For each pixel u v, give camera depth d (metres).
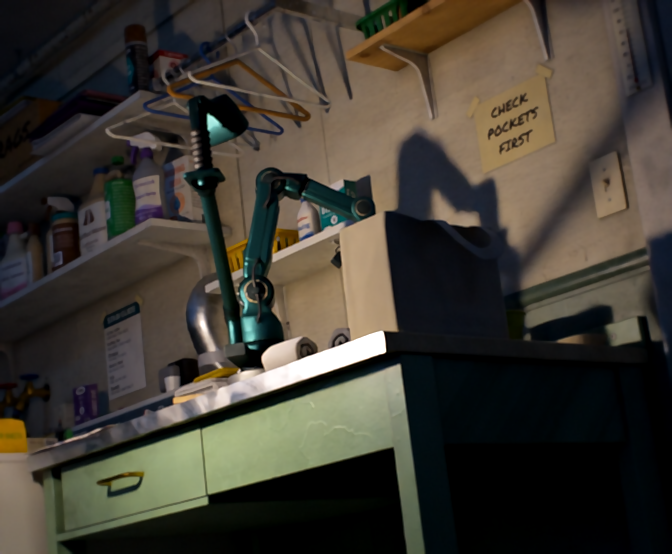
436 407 2.053
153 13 3.814
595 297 2.534
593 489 2.505
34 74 4.384
